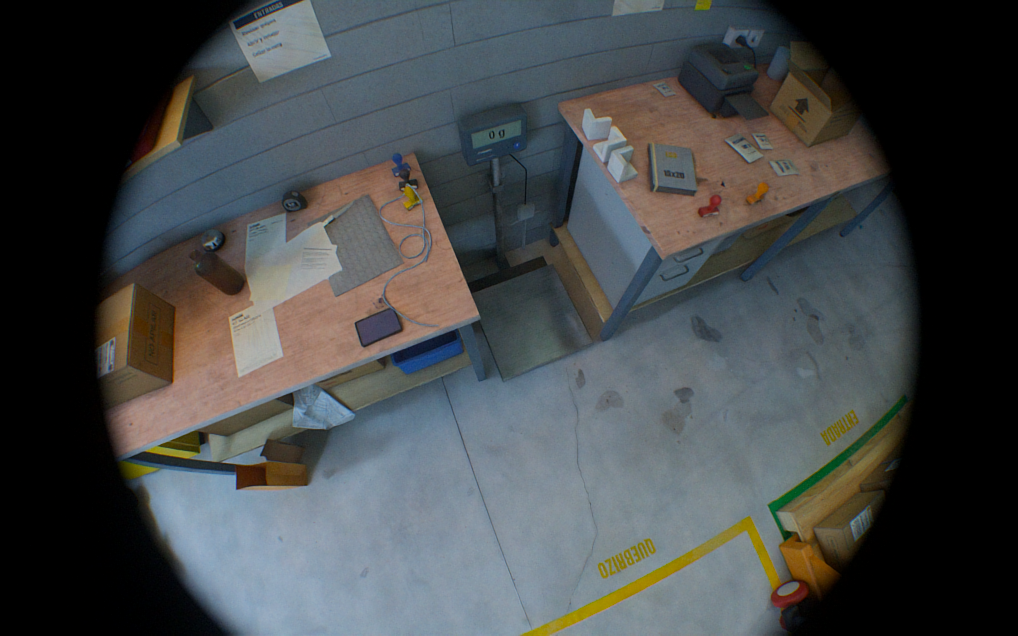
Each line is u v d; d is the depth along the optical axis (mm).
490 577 1486
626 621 1402
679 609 1410
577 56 1182
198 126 804
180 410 930
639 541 1527
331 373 981
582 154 1487
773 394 1758
